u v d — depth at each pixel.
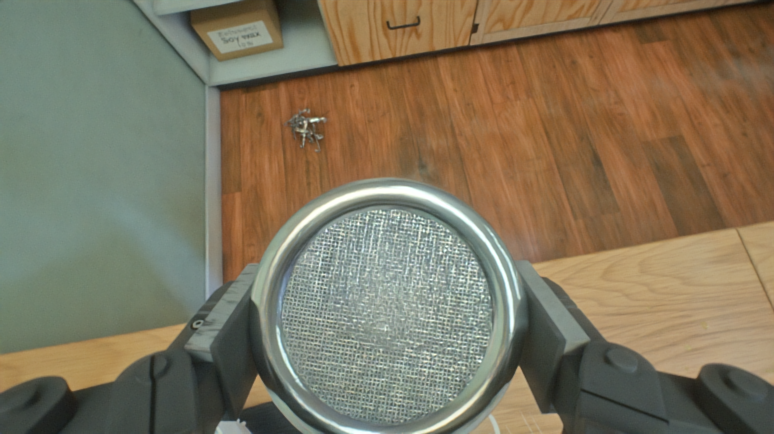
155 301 0.961
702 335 0.367
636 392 0.056
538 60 1.546
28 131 0.686
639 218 1.317
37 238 0.670
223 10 1.296
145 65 1.090
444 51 1.567
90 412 0.058
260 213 1.391
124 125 0.956
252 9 1.291
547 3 1.316
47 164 0.715
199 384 0.064
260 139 1.490
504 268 0.083
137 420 0.051
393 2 1.203
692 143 1.397
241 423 0.341
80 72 0.836
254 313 0.082
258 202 1.405
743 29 1.549
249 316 0.082
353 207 0.085
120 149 0.927
